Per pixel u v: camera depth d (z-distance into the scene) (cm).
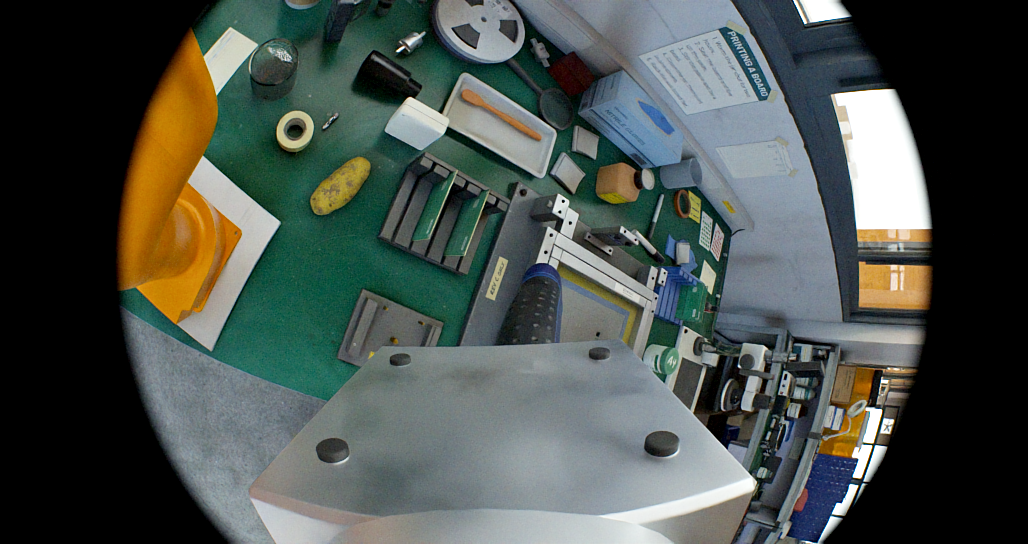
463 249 49.9
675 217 95.4
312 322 44.6
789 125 64.1
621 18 58.2
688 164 83.4
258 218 39.0
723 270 113.9
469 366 9.5
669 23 54.8
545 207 61.0
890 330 131.0
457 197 55.7
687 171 83.6
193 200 28.1
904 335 120.5
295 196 43.0
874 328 141.8
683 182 86.2
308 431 5.6
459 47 53.1
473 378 8.7
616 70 69.4
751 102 64.1
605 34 63.9
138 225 13.1
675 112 79.1
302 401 104.3
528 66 65.8
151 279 17.8
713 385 274.7
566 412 6.9
